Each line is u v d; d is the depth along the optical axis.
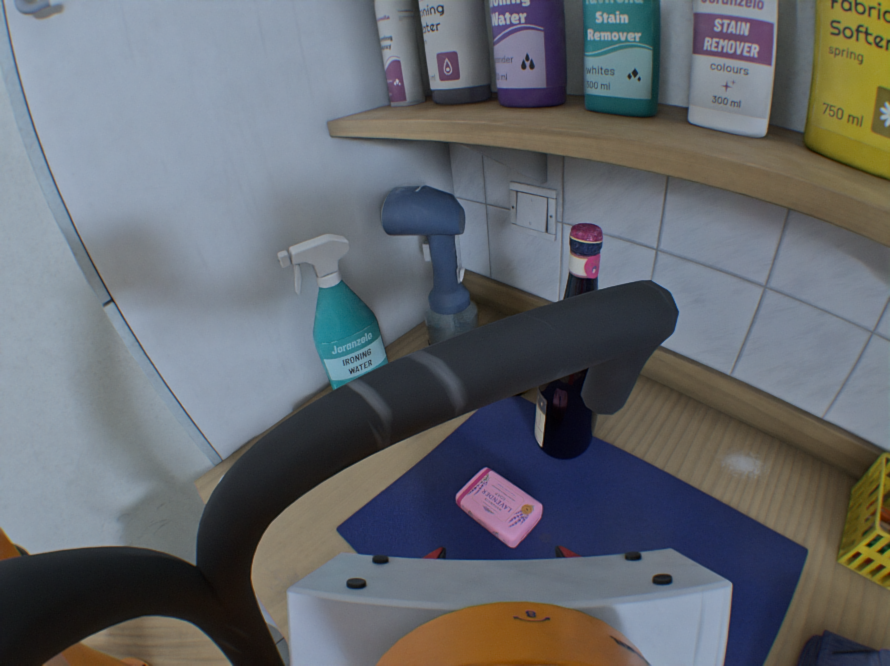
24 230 0.515
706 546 0.376
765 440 0.466
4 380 0.553
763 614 0.296
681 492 0.436
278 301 0.548
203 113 0.378
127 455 0.821
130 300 0.397
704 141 0.236
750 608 0.306
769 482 0.417
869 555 0.267
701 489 0.436
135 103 0.319
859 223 0.158
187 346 0.471
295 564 0.431
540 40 0.325
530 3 0.303
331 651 0.095
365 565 0.129
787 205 0.189
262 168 0.457
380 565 0.130
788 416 0.436
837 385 0.373
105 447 0.772
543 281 0.676
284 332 0.574
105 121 0.304
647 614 0.087
